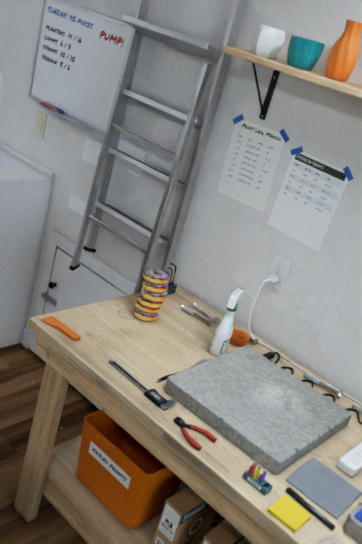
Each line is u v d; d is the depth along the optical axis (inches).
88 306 86.49
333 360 84.66
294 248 86.20
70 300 118.41
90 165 110.77
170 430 66.85
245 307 92.93
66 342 77.02
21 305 126.71
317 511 60.90
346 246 81.21
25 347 130.21
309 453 69.51
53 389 83.36
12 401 114.18
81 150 111.76
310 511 61.13
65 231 117.70
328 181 81.61
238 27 86.00
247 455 66.43
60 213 117.94
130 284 107.31
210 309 95.21
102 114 106.52
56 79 112.89
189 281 99.38
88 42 106.35
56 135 115.62
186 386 71.84
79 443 95.71
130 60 96.56
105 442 83.22
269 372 79.39
